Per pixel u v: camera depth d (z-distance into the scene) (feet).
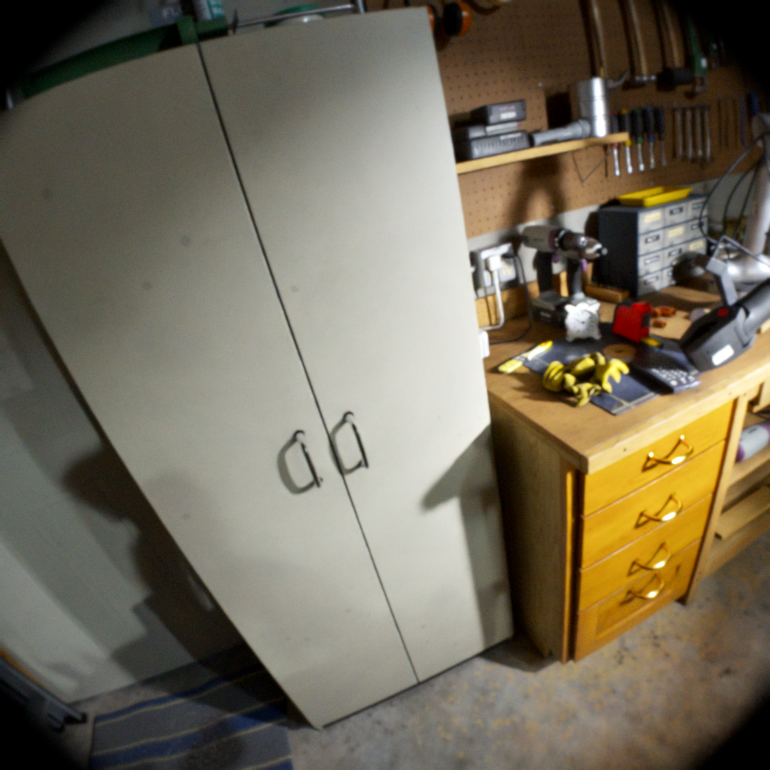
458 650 3.902
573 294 4.030
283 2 2.620
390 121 1.949
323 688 3.467
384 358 2.433
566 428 2.493
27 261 1.662
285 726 3.921
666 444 2.678
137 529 3.847
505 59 3.186
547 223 4.002
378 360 2.425
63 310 1.791
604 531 2.817
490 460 3.037
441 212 2.210
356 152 1.957
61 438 3.307
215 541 2.532
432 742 3.578
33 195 1.575
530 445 2.840
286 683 3.284
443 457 2.877
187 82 1.615
